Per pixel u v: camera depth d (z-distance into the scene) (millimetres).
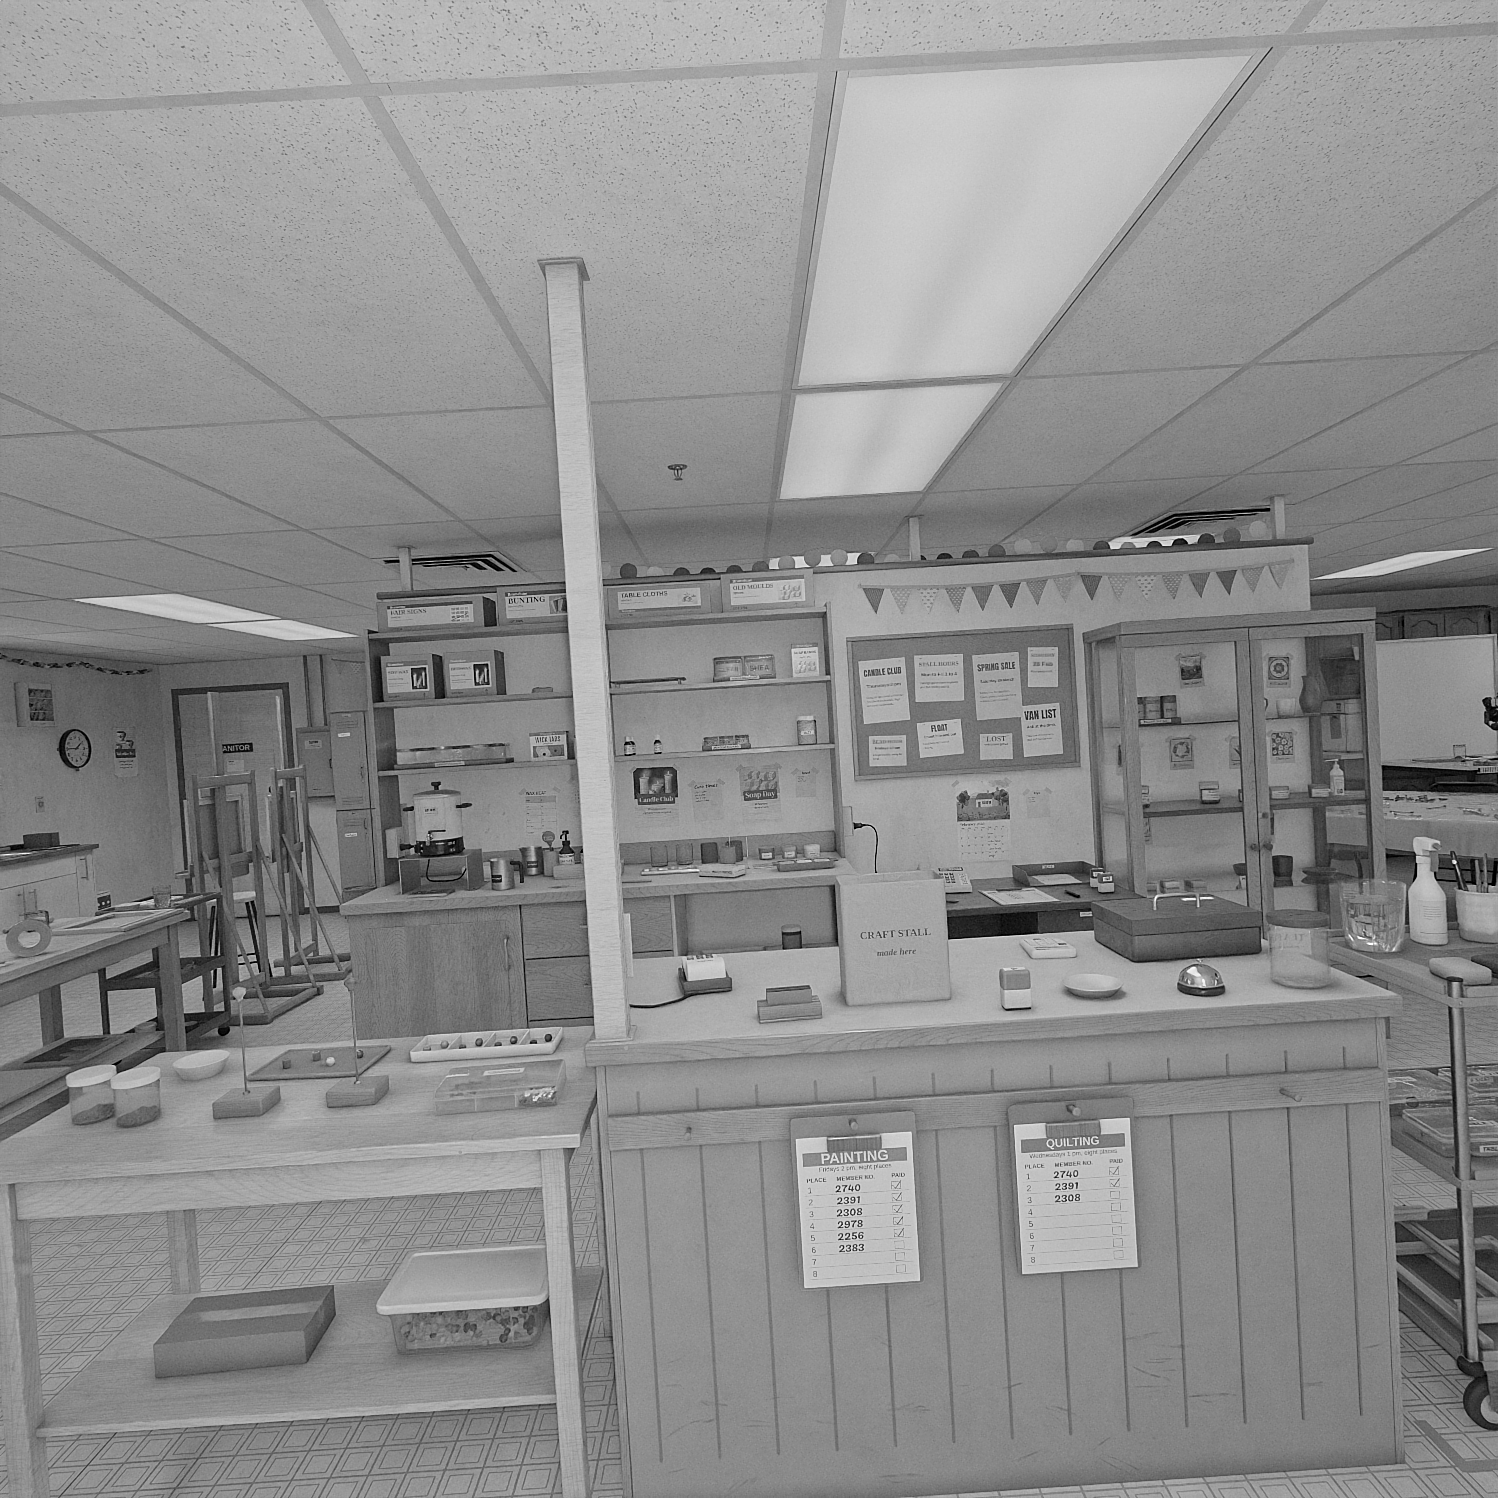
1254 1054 1758
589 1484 1816
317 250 1628
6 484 2856
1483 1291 1989
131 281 1693
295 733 8496
